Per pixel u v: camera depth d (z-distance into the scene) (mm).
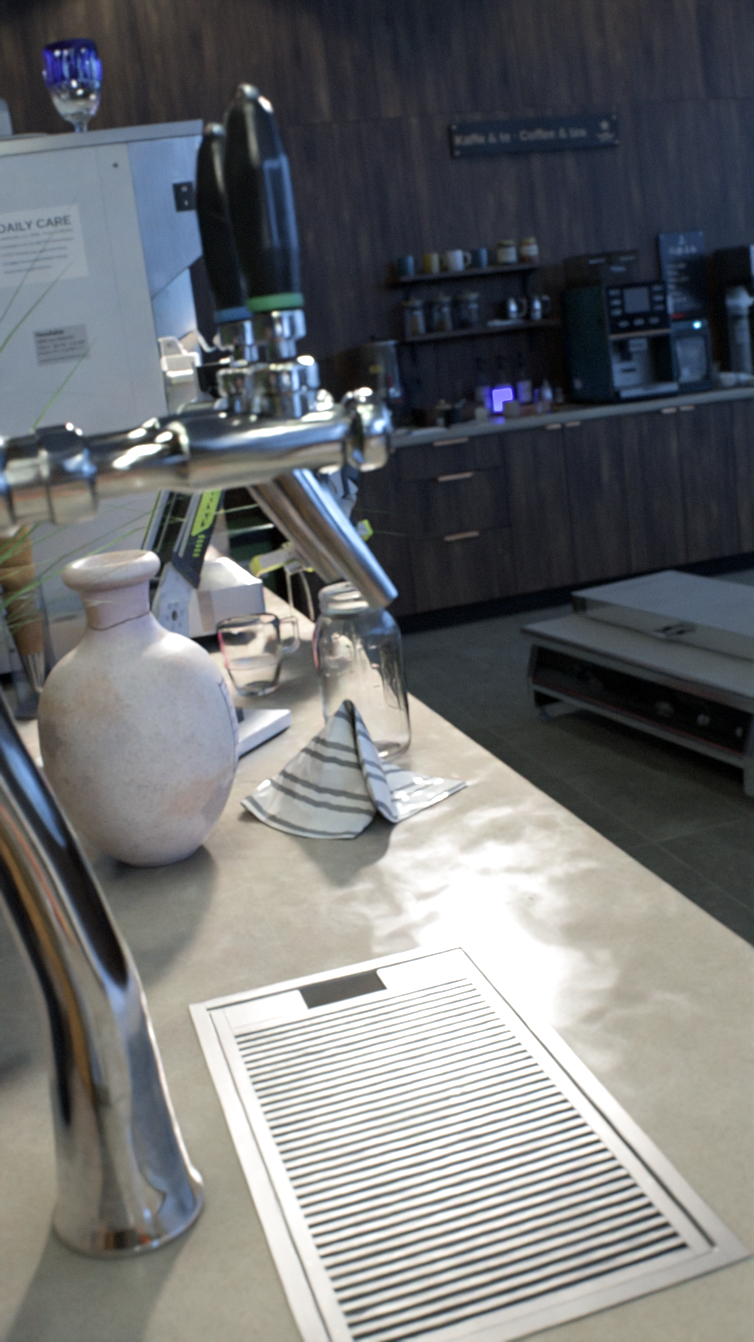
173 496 1503
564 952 864
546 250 6248
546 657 4251
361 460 545
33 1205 661
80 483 507
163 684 1041
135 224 1757
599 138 6176
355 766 1143
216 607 1910
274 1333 549
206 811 1084
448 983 849
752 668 3501
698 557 6157
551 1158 694
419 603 5819
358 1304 562
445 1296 562
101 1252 610
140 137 1730
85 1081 599
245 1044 802
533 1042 760
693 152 6343
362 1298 605
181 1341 550
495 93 6011
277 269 517
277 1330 551
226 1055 792
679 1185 609
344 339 6076
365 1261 590
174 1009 857
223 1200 649
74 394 1785
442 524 5769
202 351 5909
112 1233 611
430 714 1445
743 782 3580
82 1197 612
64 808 1086
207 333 5898
